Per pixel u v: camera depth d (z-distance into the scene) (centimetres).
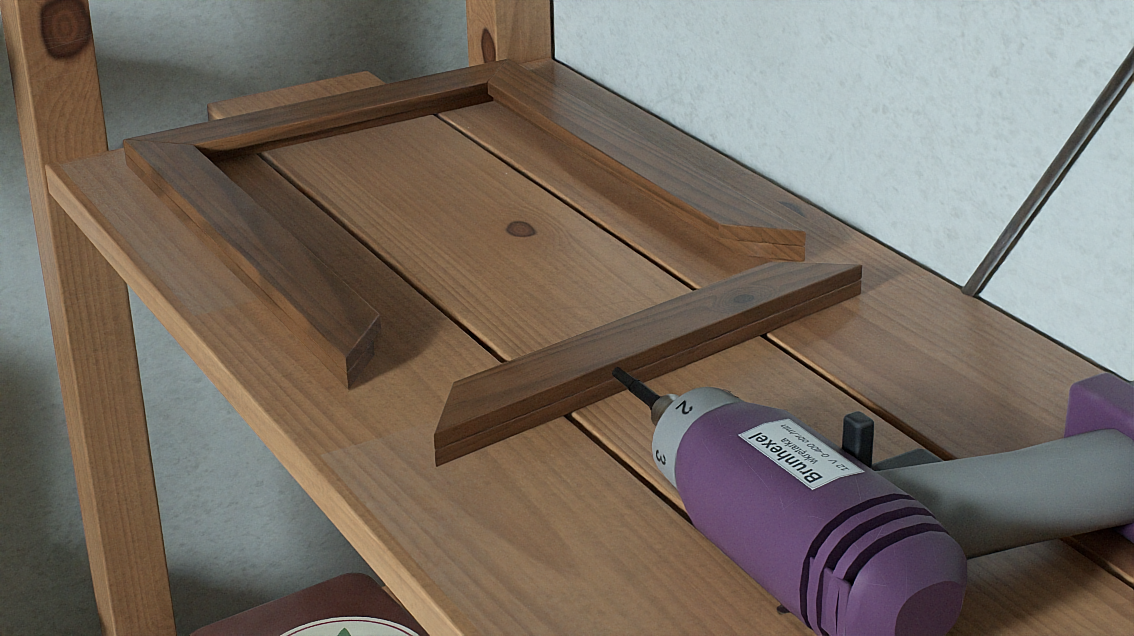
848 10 92.0
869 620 60.8
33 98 103.3
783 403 79.4
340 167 103.5
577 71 117.6
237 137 103.8
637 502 72.8
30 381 123.0
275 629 117.1
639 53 110.4
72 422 114.6
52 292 110.4
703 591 67.4
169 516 132.3
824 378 82.0
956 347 83.5
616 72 113.4
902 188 91.7
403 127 108.7
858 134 93.7
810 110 96.8
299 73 124.3
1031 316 85.7
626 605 66.8
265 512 136.3
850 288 87.7
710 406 69.6
